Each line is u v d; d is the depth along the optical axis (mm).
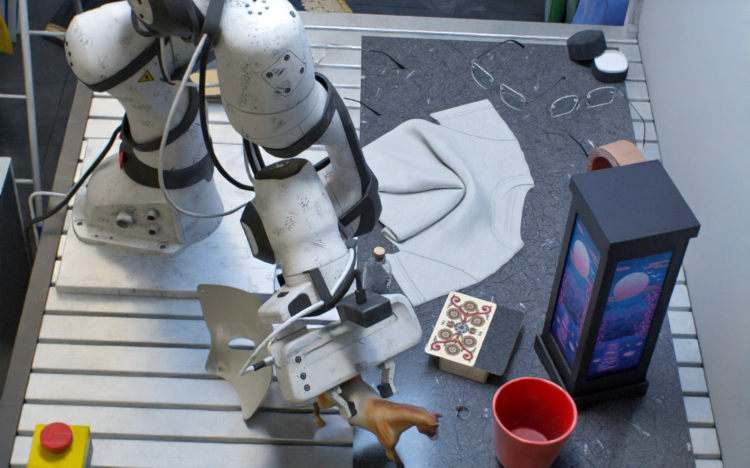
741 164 1791
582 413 1859
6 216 2648
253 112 1530
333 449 1799
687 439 1839
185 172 1924
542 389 1781
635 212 1648
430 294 1986
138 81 1784
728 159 1851
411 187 2115
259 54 1472
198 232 2009
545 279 2025
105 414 1817
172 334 1917
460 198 2101
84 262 1978
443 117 2255
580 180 1681
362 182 1728
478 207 2080
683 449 1827
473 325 1918
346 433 1818
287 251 1655
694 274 1998
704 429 1856
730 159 1841
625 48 2420
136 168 1934
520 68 2360
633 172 1697
